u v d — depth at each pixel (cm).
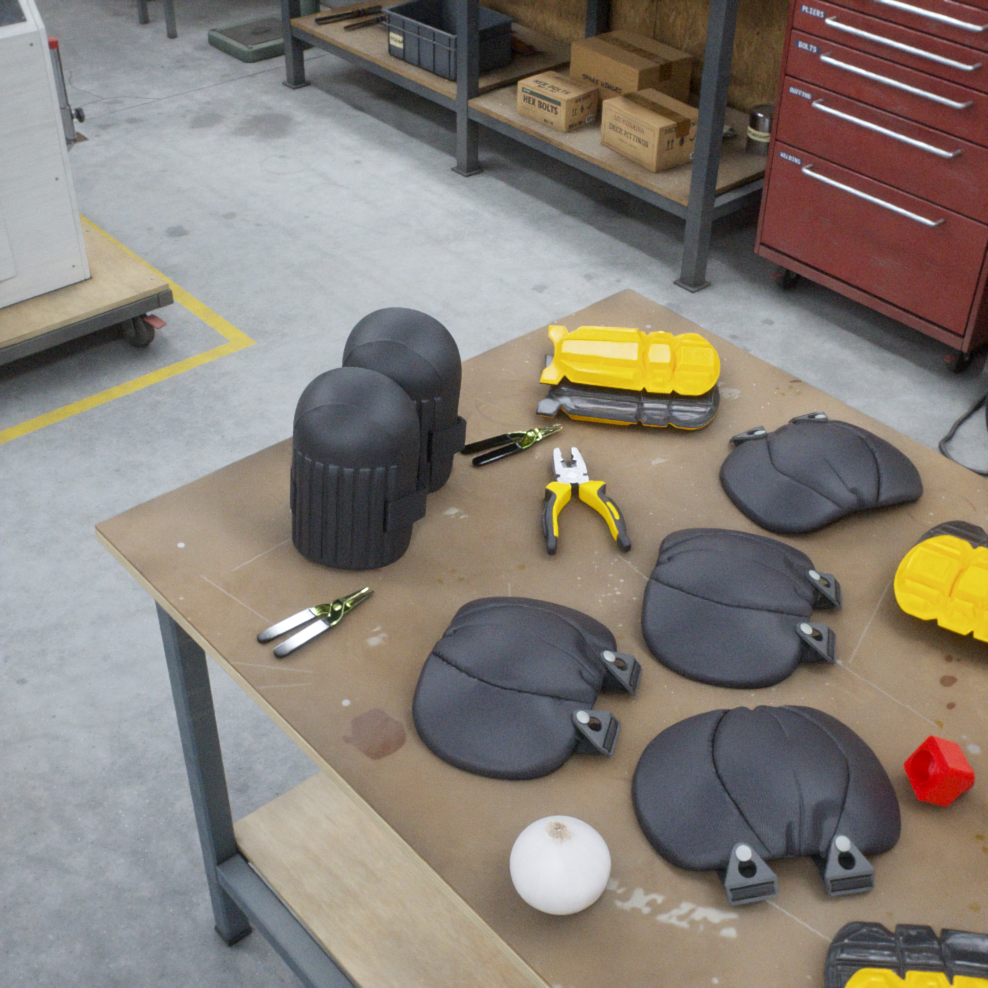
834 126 326.6
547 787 128.4
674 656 140.7
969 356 335.5
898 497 160.7
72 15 545.5
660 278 375.0
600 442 173.7
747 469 164.4
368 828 197.0
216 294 364.5
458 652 135.8
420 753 131.6
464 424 164.8
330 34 457.7
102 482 297.2
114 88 482.5
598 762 131.0
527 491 165.3
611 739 131.0
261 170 428.2
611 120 378.6
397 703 136.9
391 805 126.5
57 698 245.4
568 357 182.9
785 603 142.8
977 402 325.2
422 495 153.9
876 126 313.0
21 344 314.0
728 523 160.8
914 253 323.4
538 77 400.3
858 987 107.8
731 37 329.6
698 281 369.5
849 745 128.0
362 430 145.9
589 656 137.3
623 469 169.1
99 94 477.8
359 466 146.8
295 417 150.6
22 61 297.4
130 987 199.2
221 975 201.0
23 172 310.1
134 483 297.1
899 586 147.0
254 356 339.6
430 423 160.1
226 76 493.1
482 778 129.2
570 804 126.9
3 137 302.9
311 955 181.4
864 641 145.0
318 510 150.0
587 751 131.2
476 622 138.9
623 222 402.3
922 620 147.7
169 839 220.8
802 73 327.6
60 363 335.8
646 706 137.0
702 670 139.3
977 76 292.5
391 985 176.7
